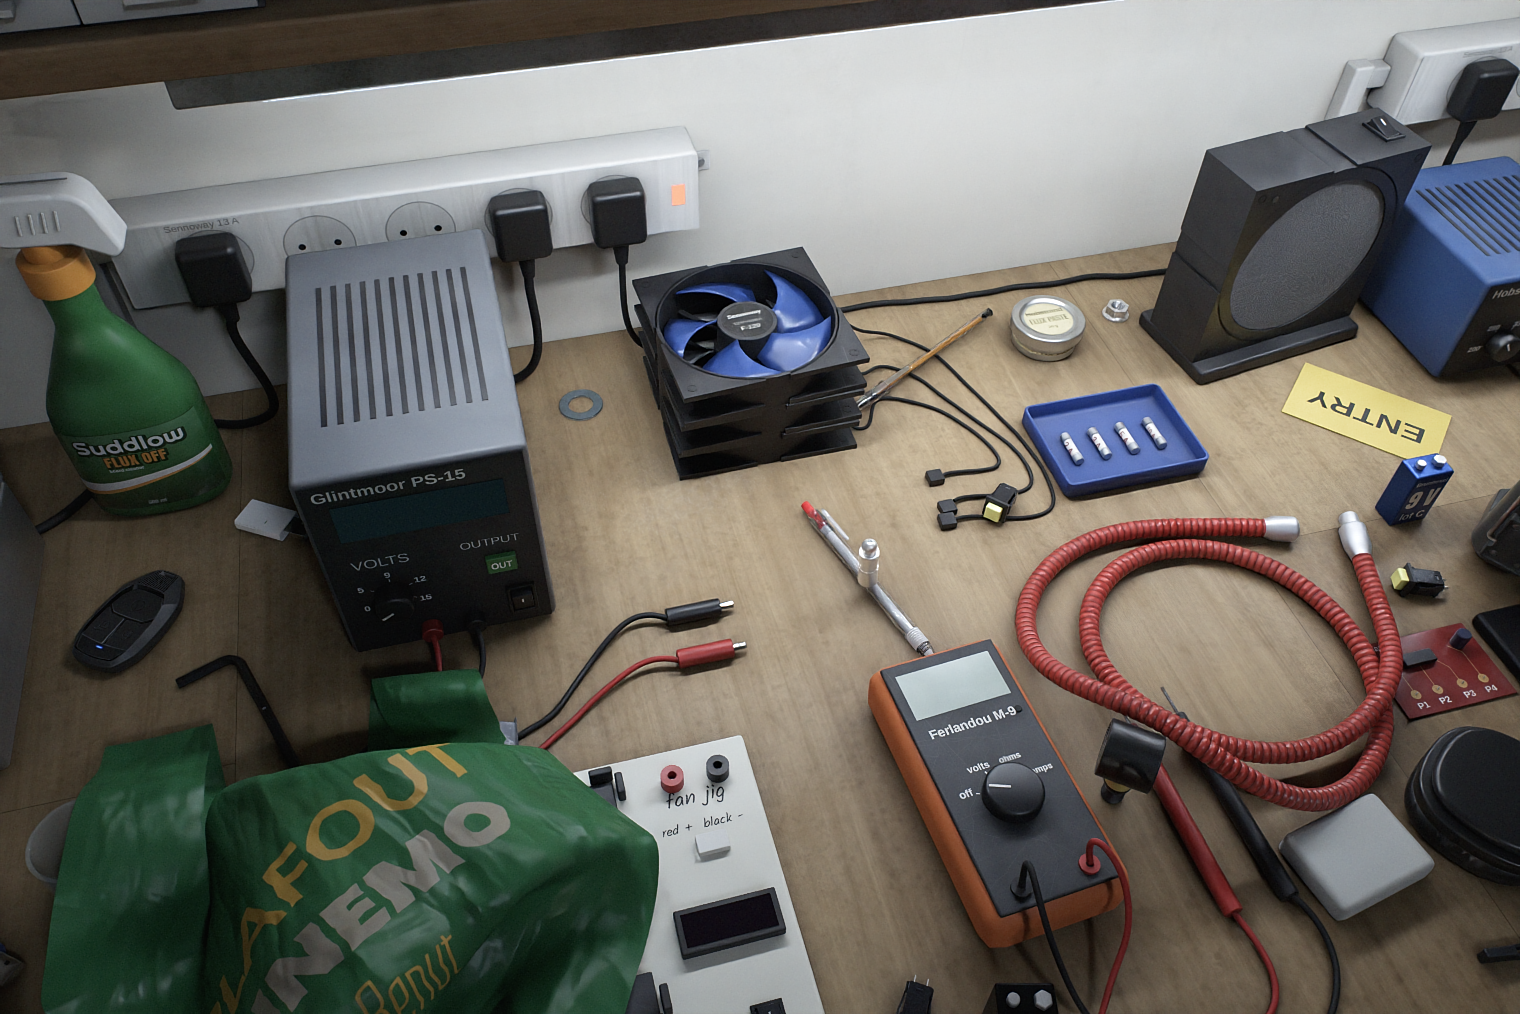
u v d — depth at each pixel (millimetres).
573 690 669
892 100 801
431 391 623
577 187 745
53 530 744
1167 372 856
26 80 470
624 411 822
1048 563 723
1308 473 792
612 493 771
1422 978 572
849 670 684
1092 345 874
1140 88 847
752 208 835
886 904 592
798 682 678
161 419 702
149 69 479
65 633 693
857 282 909
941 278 928
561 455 793
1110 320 892
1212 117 883
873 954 576
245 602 710
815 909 590
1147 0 796
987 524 758
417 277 685
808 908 591
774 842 613
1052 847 577
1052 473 784
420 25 494
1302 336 866
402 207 724
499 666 682
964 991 565
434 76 521
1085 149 873
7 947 572
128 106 675
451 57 517
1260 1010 561
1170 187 922
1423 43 856
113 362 673
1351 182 774
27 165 684
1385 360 868
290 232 716
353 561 625
